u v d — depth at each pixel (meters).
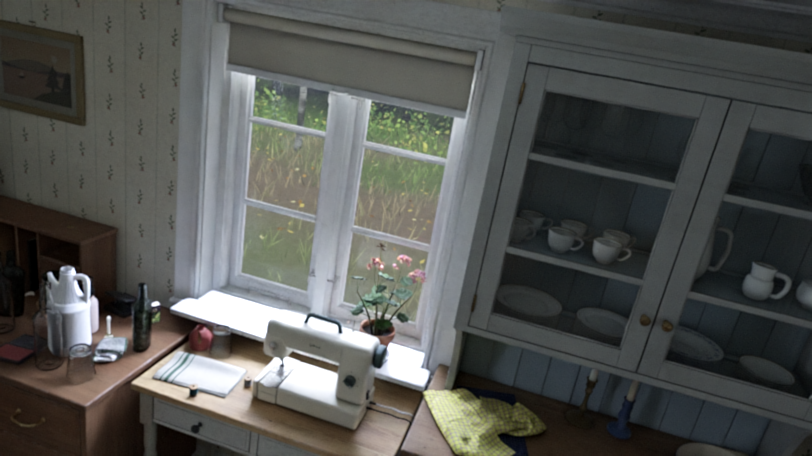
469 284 1.532
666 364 1.446
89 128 2.108
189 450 2.336
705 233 1.332
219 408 1.741
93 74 2.036
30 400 1.719
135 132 2.057
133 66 1.982
